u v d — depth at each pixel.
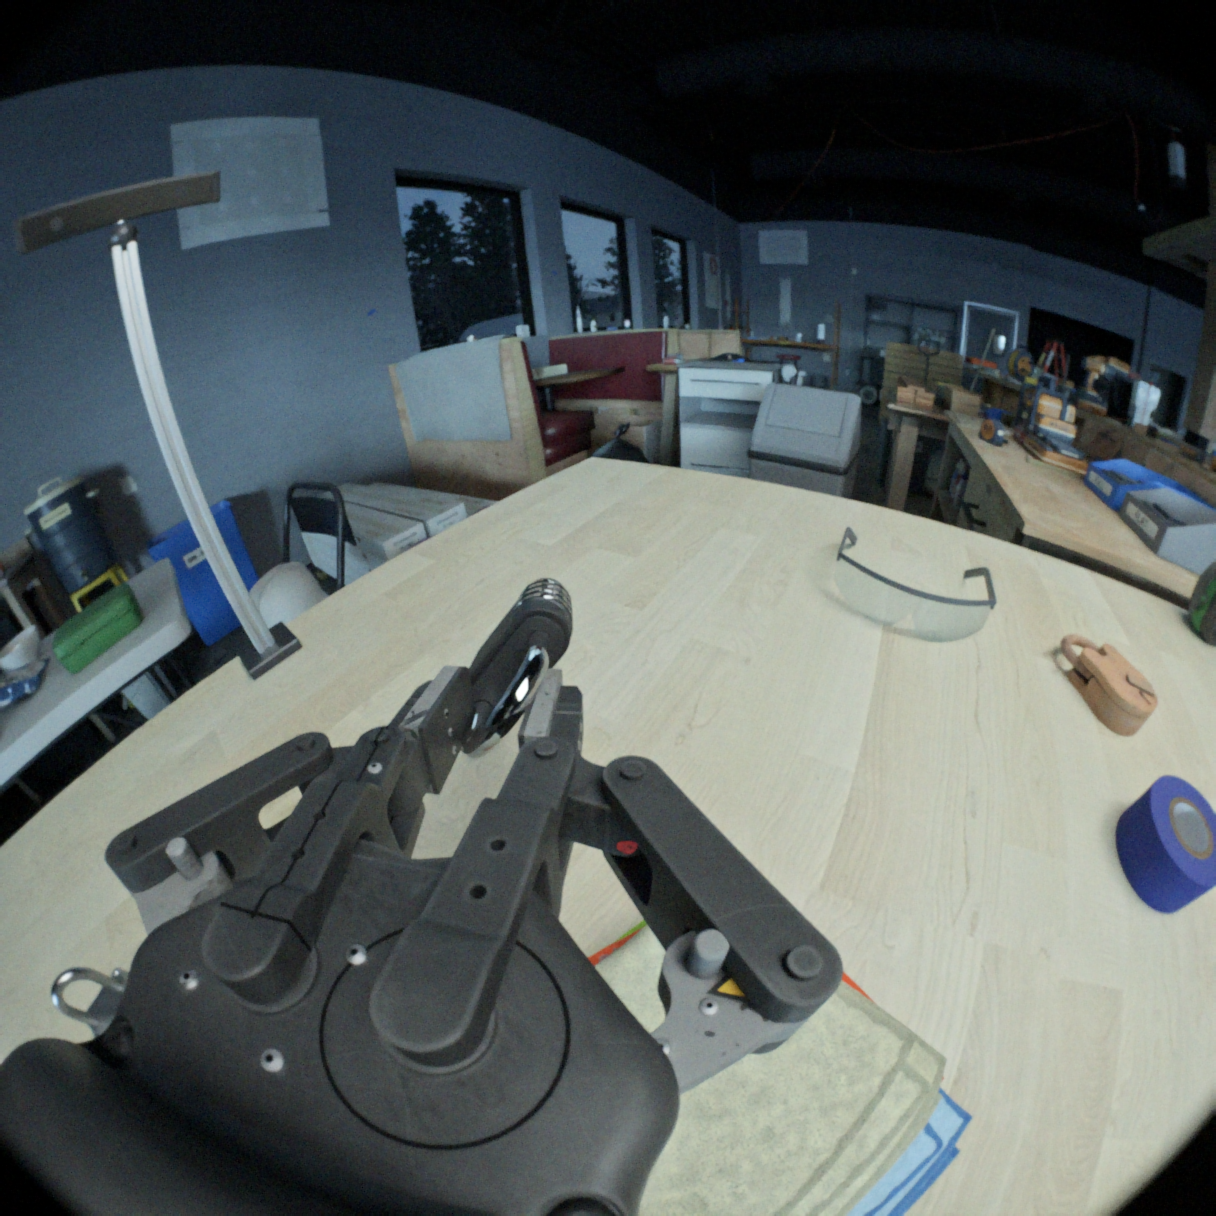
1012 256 3.549
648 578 0.408
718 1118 0.079
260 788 0.070
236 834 0.064
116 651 0.506
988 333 4.589
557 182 2.884
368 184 1.770
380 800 0.074
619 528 0.505
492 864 0.055
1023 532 0.479
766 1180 0.056
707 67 1.868
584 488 0.632
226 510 1.705
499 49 1.726
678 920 0.059
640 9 1.552
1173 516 0.333
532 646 0.121
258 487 2.060
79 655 0.458
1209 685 0.158
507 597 0.403
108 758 0.241
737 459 1.843
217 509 1.842
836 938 0.144
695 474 0.650
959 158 2.366
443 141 1.955
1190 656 0.193
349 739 0.270
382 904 0.052
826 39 1.240
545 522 0.539
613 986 0.127
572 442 2.475
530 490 0.648
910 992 0.113
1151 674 0.199
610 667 0.313
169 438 0.228
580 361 3.465
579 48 2.169
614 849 0.083
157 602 0.647
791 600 0.359
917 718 0.237
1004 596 0.328
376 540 1.525
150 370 0.196
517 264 3.212
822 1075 0.084
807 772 0.222
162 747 0.258
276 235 1.527
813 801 0.206
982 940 0.118
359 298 2.125
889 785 0.203
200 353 1.504
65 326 0.833
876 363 5.648
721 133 4.106
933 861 0.160
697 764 0.238
